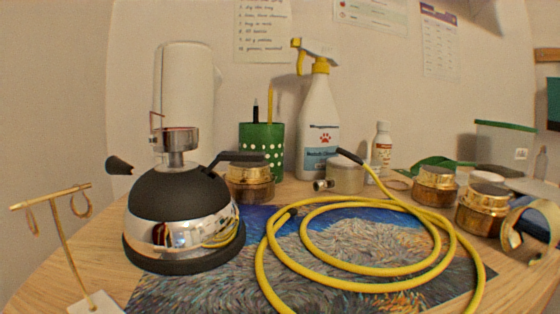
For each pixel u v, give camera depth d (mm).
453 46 520
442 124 559
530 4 512
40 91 217
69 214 294
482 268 143
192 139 187
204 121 354
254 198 306
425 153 566
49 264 124
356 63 492
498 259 158
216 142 479
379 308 131
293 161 513
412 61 511
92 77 359
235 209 207
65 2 219
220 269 173
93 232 193
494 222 193
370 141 533
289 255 198
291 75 476
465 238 207
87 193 357
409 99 529
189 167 195
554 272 104
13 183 166
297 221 265
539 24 505
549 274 106
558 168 526
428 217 255
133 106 434
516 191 315
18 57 152
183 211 163
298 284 160
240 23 436
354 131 522
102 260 155
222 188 199
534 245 160
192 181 179
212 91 378
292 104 489
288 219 270
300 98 489
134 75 422
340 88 497
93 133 382
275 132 380
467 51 532
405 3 477
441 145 571
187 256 159
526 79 602
